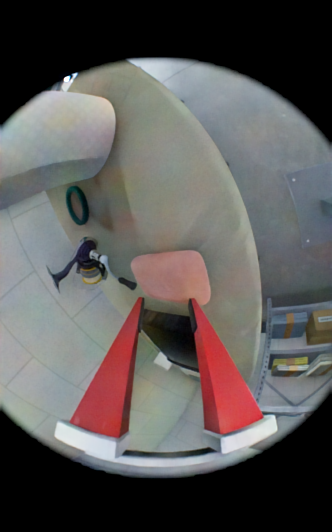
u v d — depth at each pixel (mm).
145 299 240
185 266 111
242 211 84
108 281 290
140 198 124
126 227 159
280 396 390
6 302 209
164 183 102
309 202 399
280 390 435
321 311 492
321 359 258
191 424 554
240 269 109
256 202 650
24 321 243
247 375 227
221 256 114
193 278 113
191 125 59
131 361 65
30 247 288
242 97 217
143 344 561
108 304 476
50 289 328
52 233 347
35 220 299
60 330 326
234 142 486
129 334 80
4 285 212
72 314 369
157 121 65
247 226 88
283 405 307
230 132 451
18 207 246
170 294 143
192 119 56
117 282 265
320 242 450
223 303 144
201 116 452
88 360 367
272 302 942
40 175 66
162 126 67
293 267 685
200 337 81
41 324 284
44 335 282
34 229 298
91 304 426
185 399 734
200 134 62
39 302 294
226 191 80
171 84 305
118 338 76
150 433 423
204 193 90
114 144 95
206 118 450
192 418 608
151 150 86
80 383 313
